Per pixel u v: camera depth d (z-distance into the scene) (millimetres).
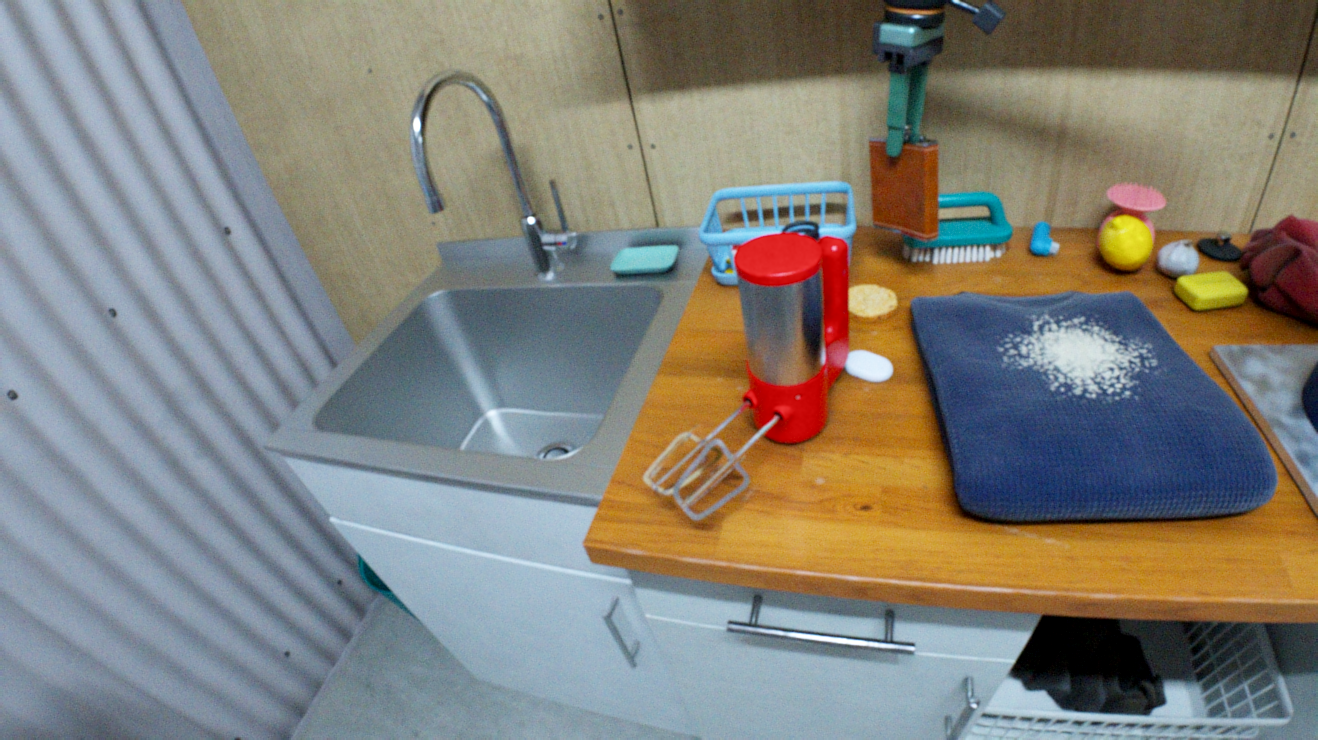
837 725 749
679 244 967
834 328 551
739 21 729
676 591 600
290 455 770
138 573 935
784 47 736
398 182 1055
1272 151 604
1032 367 505
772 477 527
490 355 1099
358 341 1409
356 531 867
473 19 816
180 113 974
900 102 593
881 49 563
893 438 533
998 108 702
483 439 1117
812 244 461
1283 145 594
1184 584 358
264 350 1223
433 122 952
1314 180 601
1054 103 674
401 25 847
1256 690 721
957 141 747
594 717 1218
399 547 851
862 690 652
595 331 990
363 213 1129
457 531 752
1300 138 580
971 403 479
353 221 1151
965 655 542
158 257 969
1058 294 645
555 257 976
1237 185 647
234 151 1095
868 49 707
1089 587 378
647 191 935
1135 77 618
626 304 939
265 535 1216
